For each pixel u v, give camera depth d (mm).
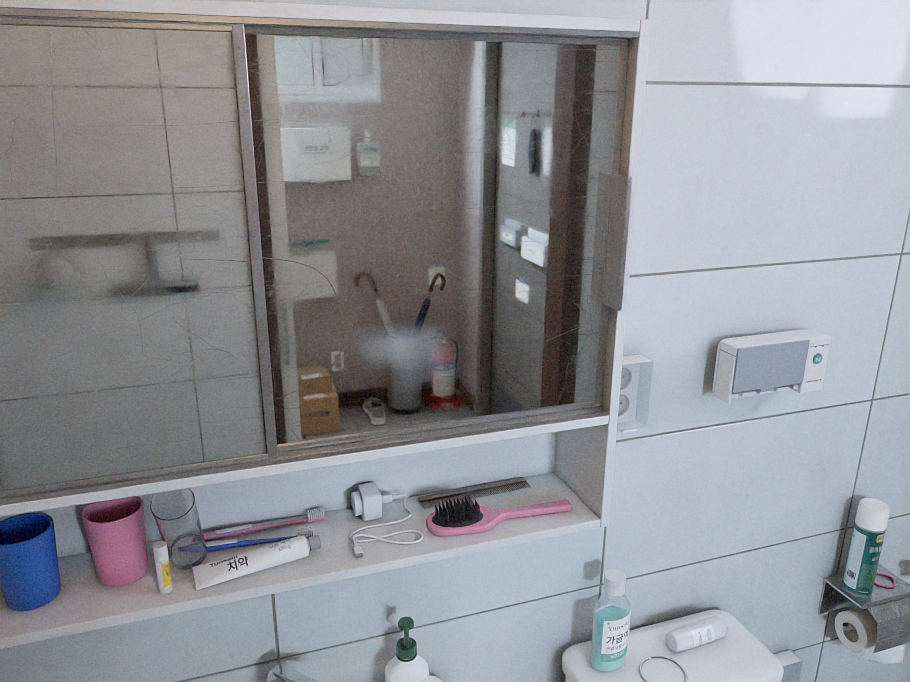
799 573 1566
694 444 1355
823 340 1284
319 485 1120
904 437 1544
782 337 1275
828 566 1591
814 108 1217
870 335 1420
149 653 1118
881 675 1784
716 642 1397
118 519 994
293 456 935
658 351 1264
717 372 1275
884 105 1263
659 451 1332
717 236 1231
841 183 1284
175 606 927
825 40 1185
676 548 1422
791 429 1427
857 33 1201
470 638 1319
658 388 1288
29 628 883
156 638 1115
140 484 865
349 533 1079
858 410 1473
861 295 1381
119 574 951
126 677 1118
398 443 962
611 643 1299
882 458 1542
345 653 1239
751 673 1323
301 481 1108
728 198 1215
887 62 1238
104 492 854
